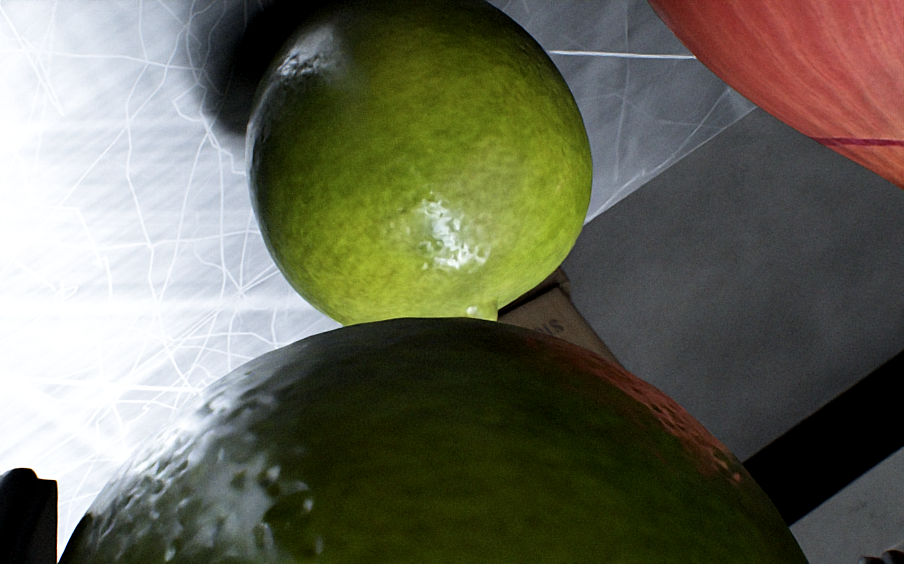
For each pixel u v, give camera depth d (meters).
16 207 0.258
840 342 2.381
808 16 0.213
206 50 0.257
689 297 2.143
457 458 0.092
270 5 0.257
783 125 2.016
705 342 2.222
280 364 0.102
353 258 0.241
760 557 0.096
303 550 0.089
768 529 0.099
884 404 2.447
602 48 0.297
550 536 0.090
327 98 0.240
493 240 0.241
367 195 0.237
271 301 0.297
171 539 0.093
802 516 2.404
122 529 0.097
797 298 2.261
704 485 0.097
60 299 0.274
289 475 0.093
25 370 0.280
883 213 2.232
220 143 0.270
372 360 0.099
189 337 0.293
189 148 0.267
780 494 2.424
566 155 0.246
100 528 0.099
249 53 0.261
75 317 0.278
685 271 2.104
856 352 2.419
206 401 0.102
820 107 0.225
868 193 2.187
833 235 2.209
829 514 2.399
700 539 0.093
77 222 0.266
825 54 0.216
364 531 0.089
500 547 0.089
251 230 0.285
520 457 0.093
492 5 0.255
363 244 0.239
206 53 0.257
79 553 0.100
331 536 0.089
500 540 0.089
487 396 0.096
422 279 0.242
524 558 0.089
